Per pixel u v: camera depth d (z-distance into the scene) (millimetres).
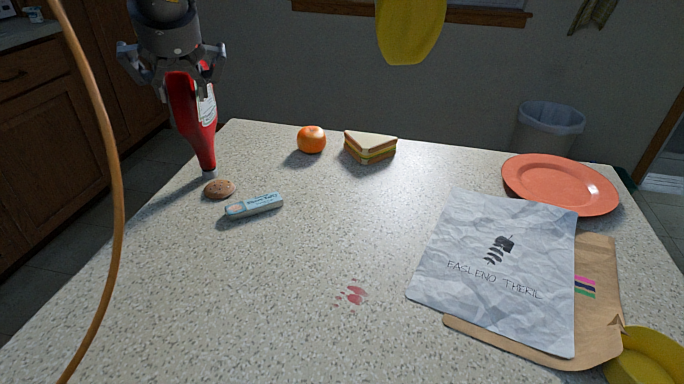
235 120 904
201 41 496
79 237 1864
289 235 597
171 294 503
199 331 461
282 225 615
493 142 2348
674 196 2249
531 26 1935
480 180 729
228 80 2484
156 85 538
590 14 1805
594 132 2182
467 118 2293
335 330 466
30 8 1526
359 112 2420
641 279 542
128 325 465
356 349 447
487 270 546
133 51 486
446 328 472
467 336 464
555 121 2124
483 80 2142
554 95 2109
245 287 515
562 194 693
